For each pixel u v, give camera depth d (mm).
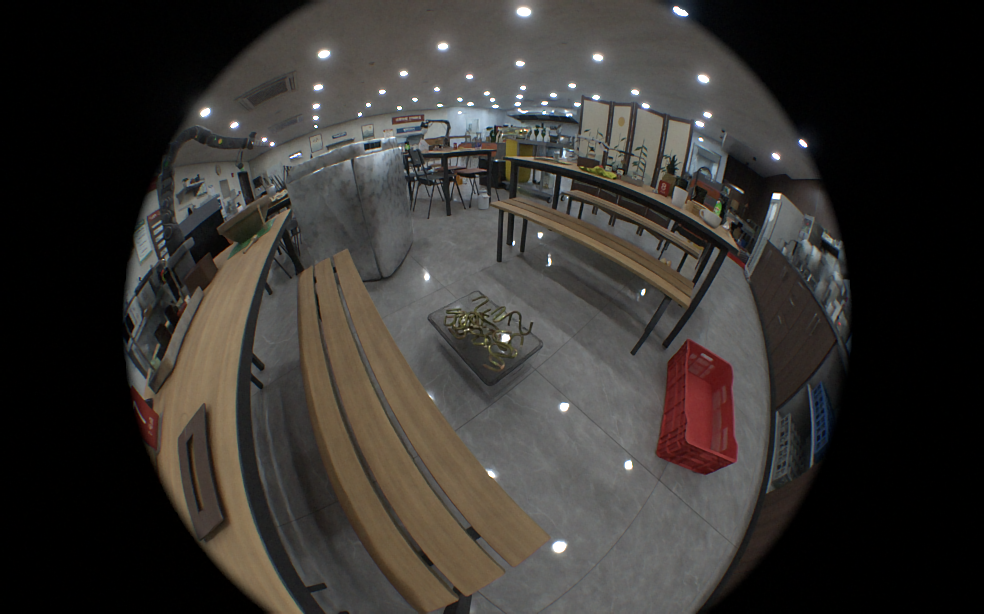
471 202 2795
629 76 1520
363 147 876
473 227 2143
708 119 1385
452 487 330
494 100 6291
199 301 219
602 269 1653
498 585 379
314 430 372
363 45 857
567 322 1231
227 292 242
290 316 1247
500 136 7103
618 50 895
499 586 375
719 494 418
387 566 199
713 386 818
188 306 170
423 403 449
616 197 2175
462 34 1111
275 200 1101
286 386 868
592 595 290
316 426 380
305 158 5011
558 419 843
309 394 433
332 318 623
